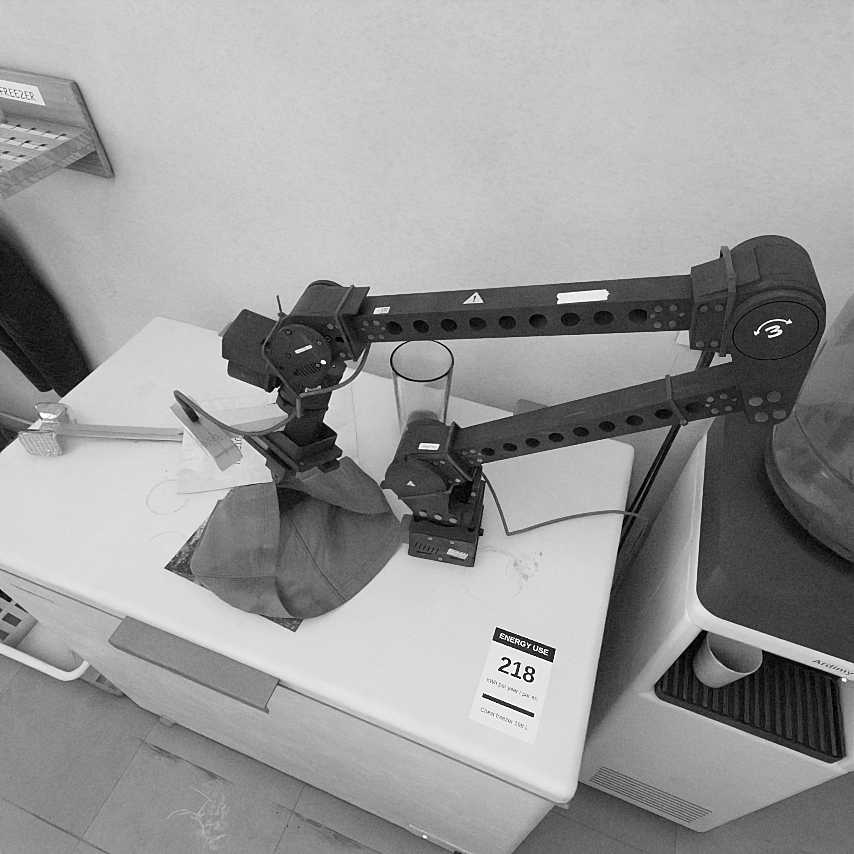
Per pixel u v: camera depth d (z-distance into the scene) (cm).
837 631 61.5
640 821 129.7
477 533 75.9
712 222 73.0
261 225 99.4
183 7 78.0
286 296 109.4
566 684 67.4
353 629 71.4
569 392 101.1
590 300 47.7
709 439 84.0
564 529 81.2
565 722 64.7
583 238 80.5
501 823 83.6
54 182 110.2
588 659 69.3
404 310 53.3
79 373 150.1
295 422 64.6
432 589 75.0
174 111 89.8
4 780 133.9
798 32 57.9
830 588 62.1
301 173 89.3
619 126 69.2
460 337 53.4
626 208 75.5
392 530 80.4
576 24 63.7
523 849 126.0
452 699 66.1
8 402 189.9
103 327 139.1
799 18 57.2
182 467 87.4
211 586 73.2
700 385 52.2
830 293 74.1
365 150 82.9
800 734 82.5
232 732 116.1
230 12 76.2
